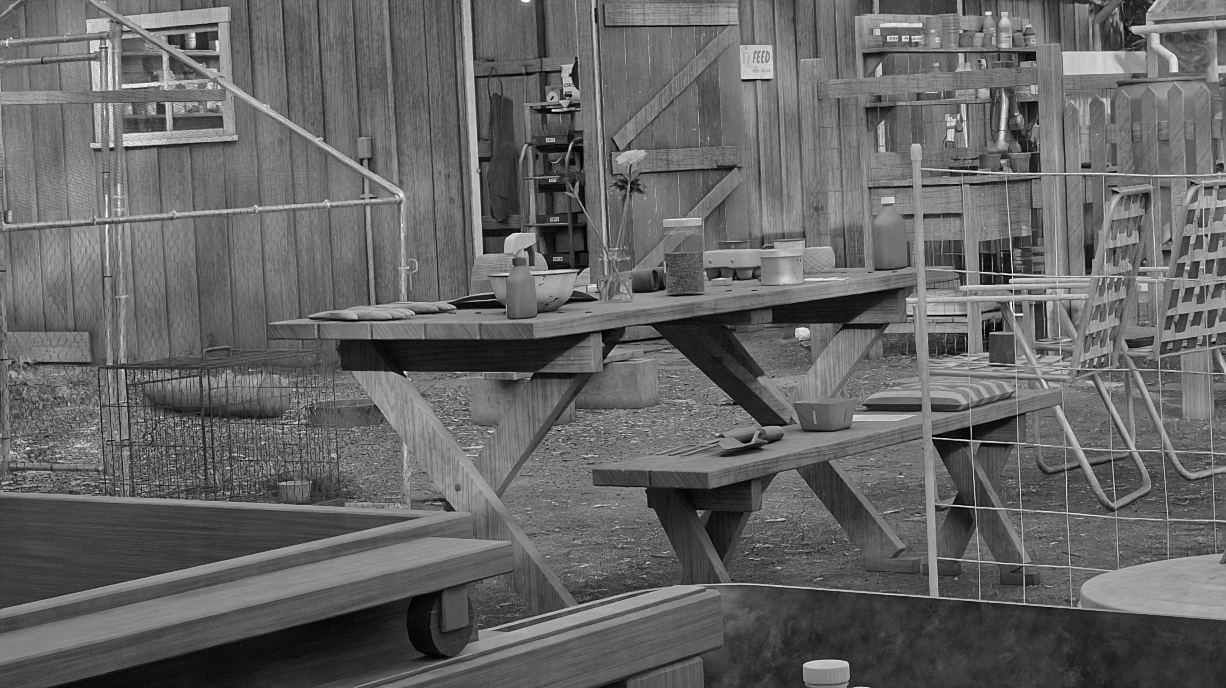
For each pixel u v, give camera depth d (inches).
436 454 242.39
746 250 276.48
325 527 71.78
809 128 528.07
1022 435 266.77
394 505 341.51
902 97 535.21
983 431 268.43
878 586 269.50
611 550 301.98
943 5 734.40
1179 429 391.43
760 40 662.23
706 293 255.43
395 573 63.41
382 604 63.10
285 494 336.22
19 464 377.93
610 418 446.77
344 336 237.95
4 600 78.87
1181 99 486.81
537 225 677.34
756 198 660.85
